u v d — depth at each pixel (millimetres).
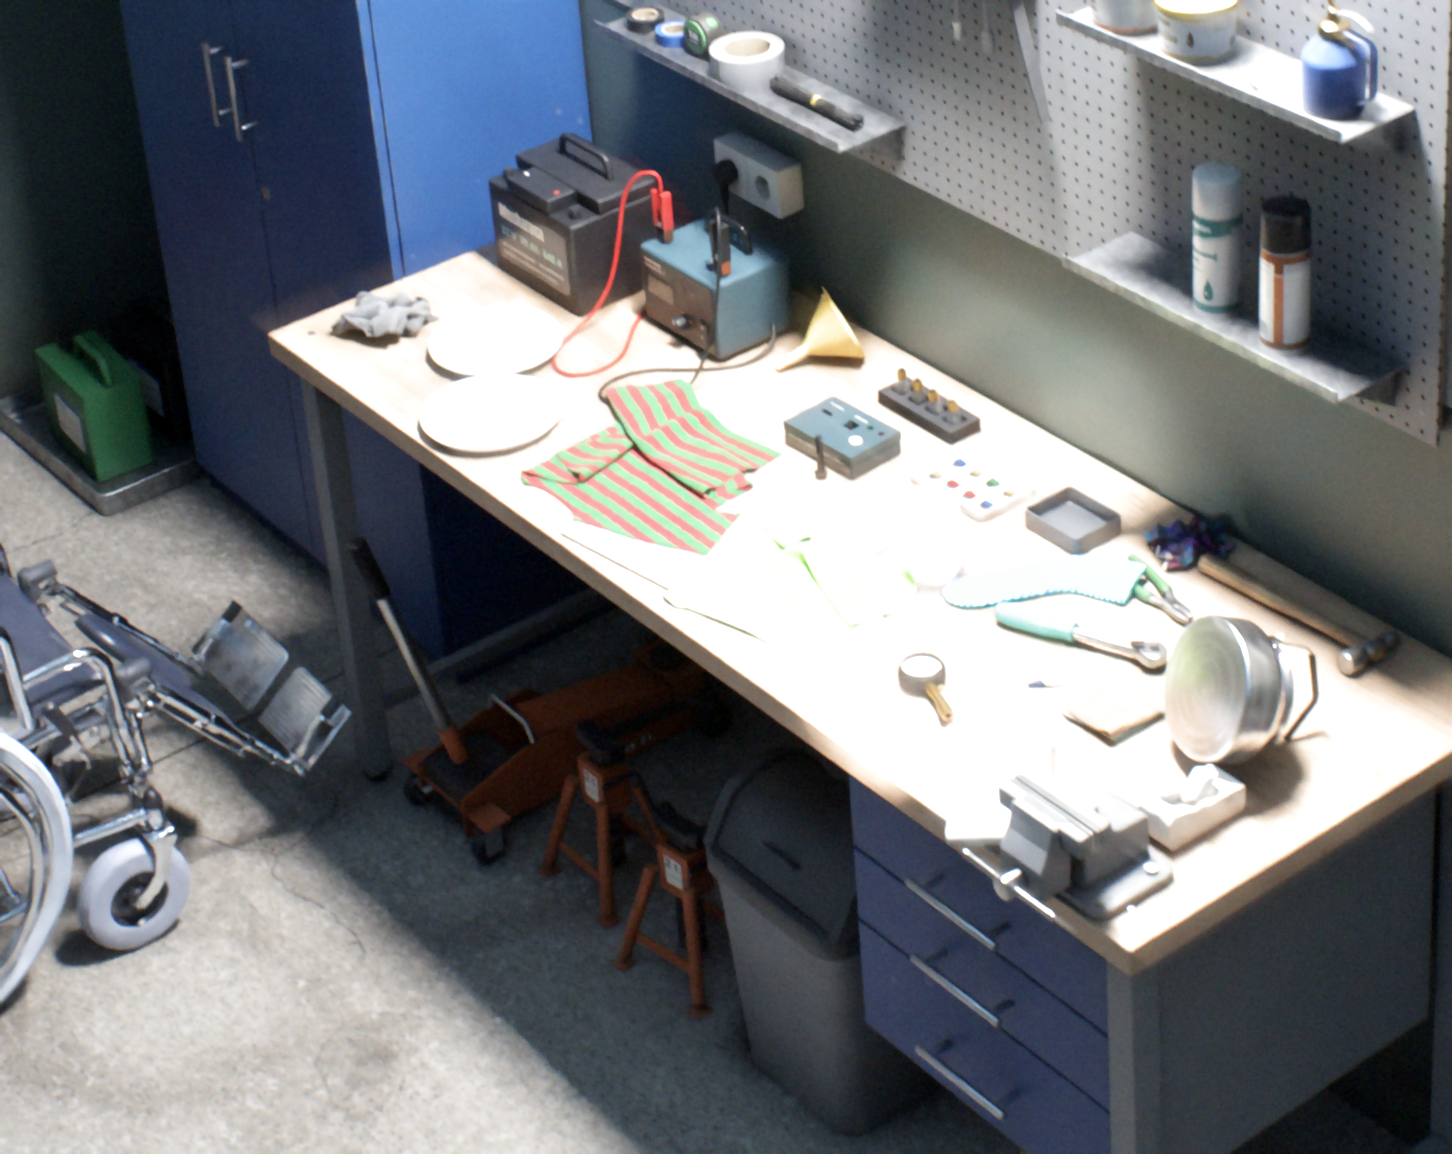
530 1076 4845
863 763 4062
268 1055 4924
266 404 5994
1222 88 3938
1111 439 4621
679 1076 4824
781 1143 4685
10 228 6598
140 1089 4875
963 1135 4676
